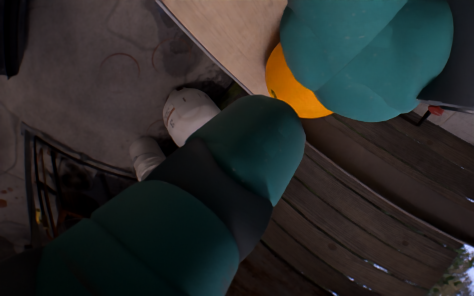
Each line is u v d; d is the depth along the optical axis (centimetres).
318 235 89.7
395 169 22.7
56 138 44.8
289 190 106.1
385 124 118.8
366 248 82.0
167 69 98.6
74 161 55.2
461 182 91.0
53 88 44.3
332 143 25.8
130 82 82.4
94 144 68.5
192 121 89.9
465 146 101.4
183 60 105.0
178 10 10.7
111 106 75.7
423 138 109.8
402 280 67.4
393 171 22.6
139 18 76.6
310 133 27.0
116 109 78.6
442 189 91.7
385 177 22.4
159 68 94.4
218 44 14.1
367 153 24.4
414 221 85.7
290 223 95.2
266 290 69.6
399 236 82.6
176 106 93.3
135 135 92.1
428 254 72.7
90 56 60.8
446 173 96.0
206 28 12.8
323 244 86.4
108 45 67.5
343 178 105.9
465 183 90.1
